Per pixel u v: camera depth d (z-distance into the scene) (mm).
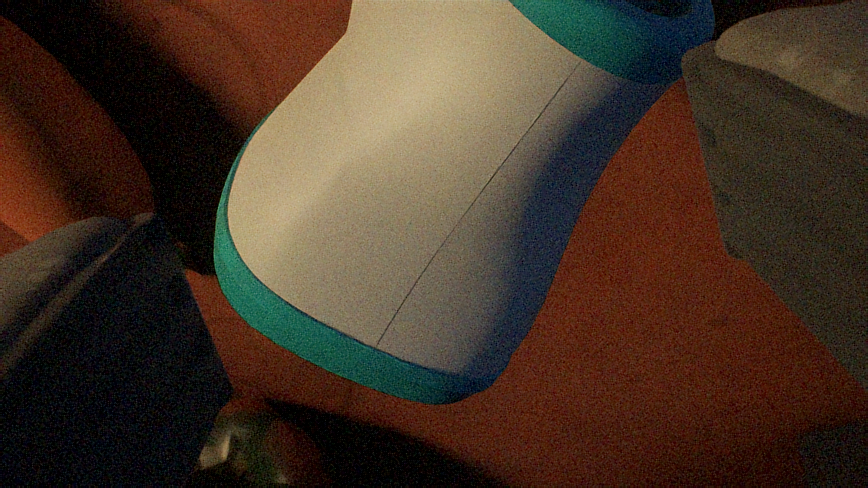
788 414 376
